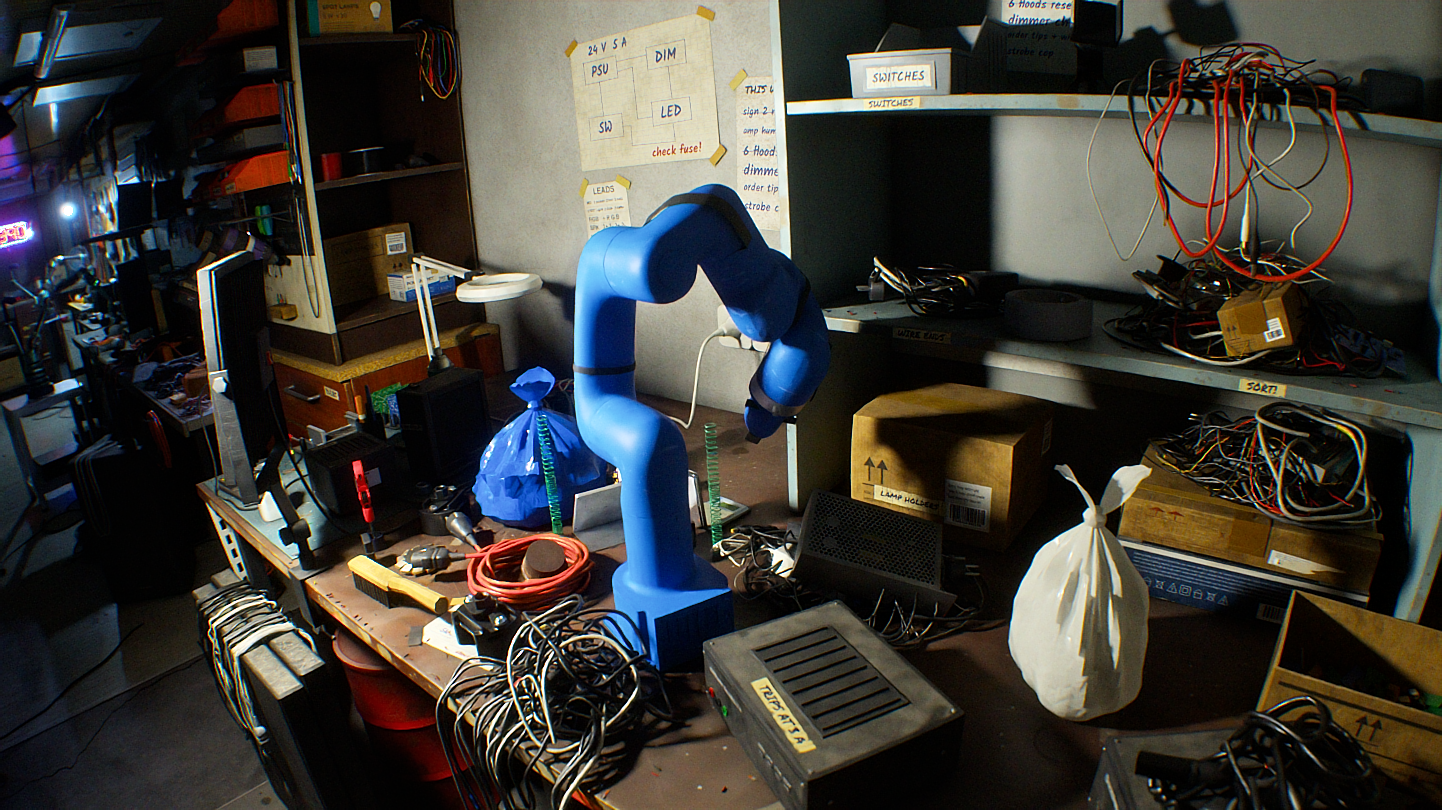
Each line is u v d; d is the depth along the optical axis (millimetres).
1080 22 894
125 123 3821
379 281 2216
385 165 2326
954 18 1142
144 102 4208
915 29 1115
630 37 1578
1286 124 706
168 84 3756
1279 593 815
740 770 734
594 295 902
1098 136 1065
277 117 1728
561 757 762
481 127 1984
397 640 967
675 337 1768
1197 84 790
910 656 883
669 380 1822
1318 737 429
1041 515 1175
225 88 1681
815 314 992
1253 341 771
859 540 951
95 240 3148
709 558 1134
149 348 3048
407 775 1630
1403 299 835
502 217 2037
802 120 1072
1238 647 808
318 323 1877
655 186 1668
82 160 5025
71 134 5083
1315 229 896
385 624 1002
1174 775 477
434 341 1910
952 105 889
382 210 2390
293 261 1884
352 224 2316
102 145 4465
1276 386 740
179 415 2294
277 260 1830
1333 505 774
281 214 1850
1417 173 773
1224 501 877
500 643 917
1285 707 494
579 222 1853
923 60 915
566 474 1238
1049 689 737
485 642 908
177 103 3701
